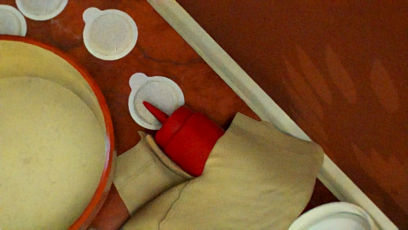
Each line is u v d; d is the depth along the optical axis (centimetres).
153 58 66.6
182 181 60.7
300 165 59.4
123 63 66.5
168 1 68.3
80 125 64.0
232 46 63.5
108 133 56.1
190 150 58.8
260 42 56.1
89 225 62.3
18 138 63.7
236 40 61.1
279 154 60.5
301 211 56.0
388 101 43.7
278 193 56.9
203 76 66.1
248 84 65.9
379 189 58.4
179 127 59.5
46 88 65.0
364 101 47.0
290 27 48.3
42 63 62.3
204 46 67.4
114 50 65.9
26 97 64.8
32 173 62.9
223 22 60.4
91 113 64.2
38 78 65.1
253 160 58.3
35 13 67.2
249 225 56.0
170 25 67.5
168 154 60.1
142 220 56.8
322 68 49.0
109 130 56.1
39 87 65.1
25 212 61.9
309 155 60.7
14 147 63.5
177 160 59.8
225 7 57.0
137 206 62.1
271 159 59.3
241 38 59.5
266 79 62.2
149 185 62.8
